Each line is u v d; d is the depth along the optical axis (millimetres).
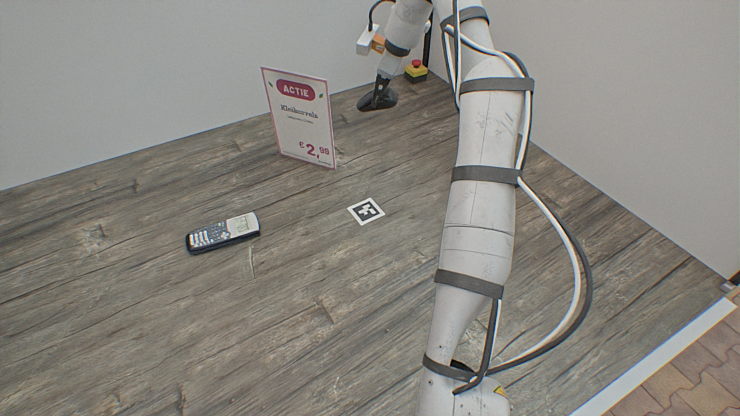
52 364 818
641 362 809
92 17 1037
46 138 1165
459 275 473
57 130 1166
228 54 1270
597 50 1016
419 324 871
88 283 956
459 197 503
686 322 866
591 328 859
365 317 884
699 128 876
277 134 1235
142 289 943
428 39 1608
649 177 1017
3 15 949
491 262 471
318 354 826
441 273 494
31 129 1131
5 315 898
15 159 1159
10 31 974
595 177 1160
